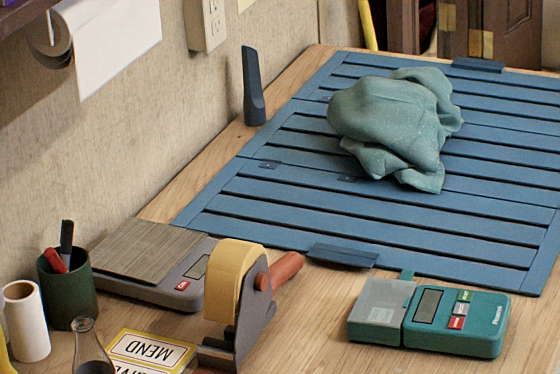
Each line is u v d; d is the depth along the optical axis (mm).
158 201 1931
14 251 1623
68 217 1736
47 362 1577
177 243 1742
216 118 2129
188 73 2006
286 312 1645
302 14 2409
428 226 1801
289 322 1625
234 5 2123
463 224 1798
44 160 1657
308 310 1646
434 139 1908
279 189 1923
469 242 1754
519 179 1904
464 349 1522
